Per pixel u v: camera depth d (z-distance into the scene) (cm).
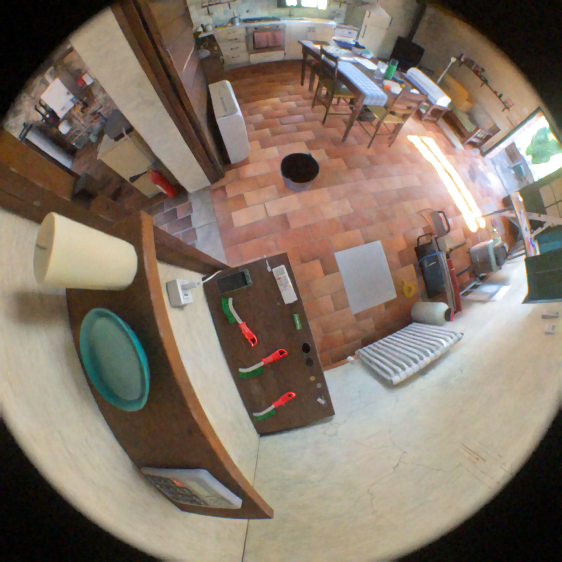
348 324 153.0
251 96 185.7
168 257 53.5
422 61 160.3
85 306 17.2
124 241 17.5
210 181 162.6
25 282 9.4
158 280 19.6
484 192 172.3
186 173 138.5
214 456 15.1
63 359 13.3
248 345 82.2
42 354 9.6
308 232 162.2
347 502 25.6
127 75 37.6
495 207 169.5
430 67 156.2
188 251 59.1
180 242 54.4
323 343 151.3
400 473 29.1
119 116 72.5
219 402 58.2
